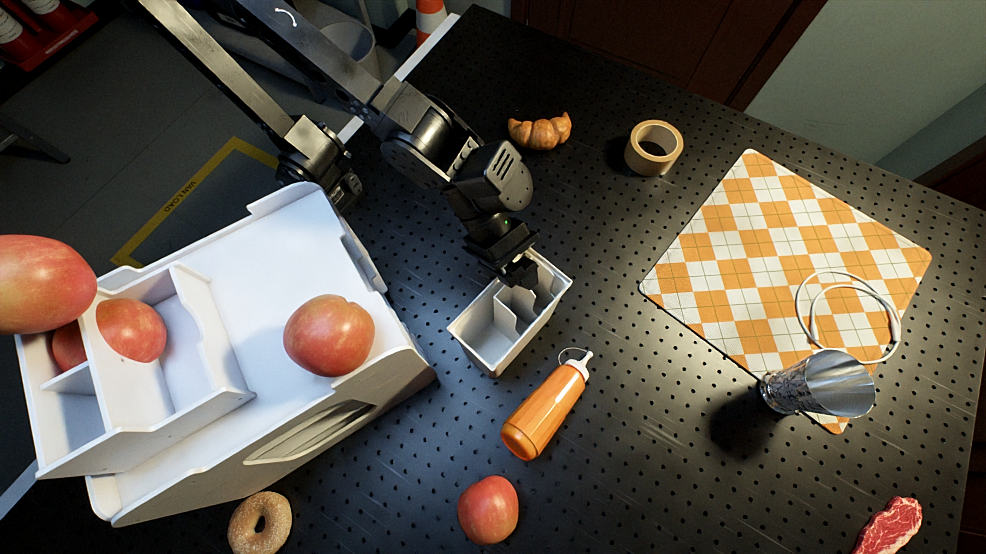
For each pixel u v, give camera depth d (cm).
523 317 67.7
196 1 193.8
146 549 57.6
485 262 52.5
